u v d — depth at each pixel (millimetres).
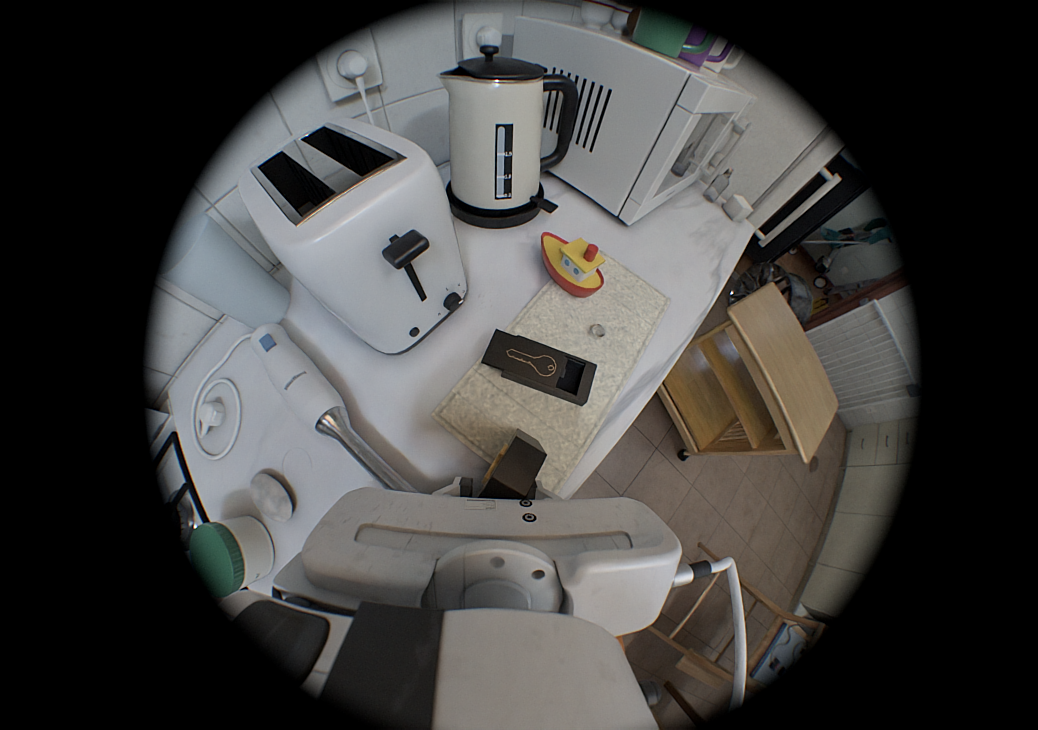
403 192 148
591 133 311
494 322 328
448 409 287
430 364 301
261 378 261
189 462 203
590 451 296
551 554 104
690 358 1197
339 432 227
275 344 231
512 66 182
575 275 316
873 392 1158
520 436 205
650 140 264
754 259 1791
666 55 187
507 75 179
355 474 252
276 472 233
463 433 281
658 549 93
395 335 251
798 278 1190
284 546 209
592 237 399
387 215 150
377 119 261
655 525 117
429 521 116
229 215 194
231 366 256
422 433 277
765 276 1408
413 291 225
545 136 366
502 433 287
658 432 1258
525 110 223
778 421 631
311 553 74
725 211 511
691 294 395
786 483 1273
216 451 220
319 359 282
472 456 277
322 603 64
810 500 1260
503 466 175
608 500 153
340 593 70
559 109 307
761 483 1250
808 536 1177
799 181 366
